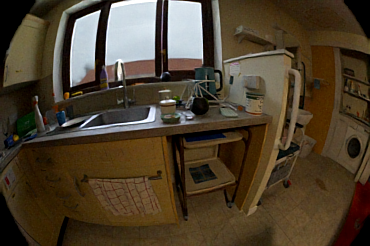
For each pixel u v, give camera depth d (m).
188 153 1.262
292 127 0.501
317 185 0.888
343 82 0.915
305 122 1.054
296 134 1.752
